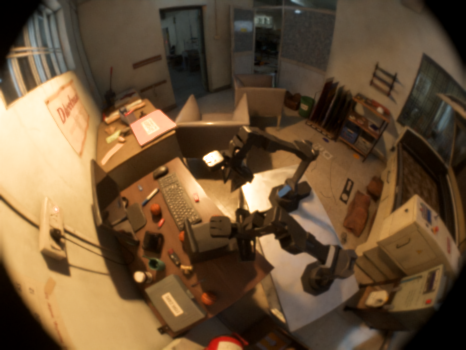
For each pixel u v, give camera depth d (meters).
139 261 0.542
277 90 1.824
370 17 0.816
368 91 1.626
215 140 1.387
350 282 0.521
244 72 3.405
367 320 0.460
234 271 0.546
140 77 2.069
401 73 0.969
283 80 3.104
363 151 1.862
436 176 0.735
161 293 0.413
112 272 0.385
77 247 0.281
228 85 3.494
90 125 0.968
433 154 0.756
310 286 0.557
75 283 0.169
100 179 0.512
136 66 1.815
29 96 0.161
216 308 0.432
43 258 0.108
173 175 0.859
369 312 0.434
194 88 3.662
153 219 0.696
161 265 0.508
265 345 0.610
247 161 1.950
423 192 0.740
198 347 0.297
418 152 0.990
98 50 1.238
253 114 2.096
